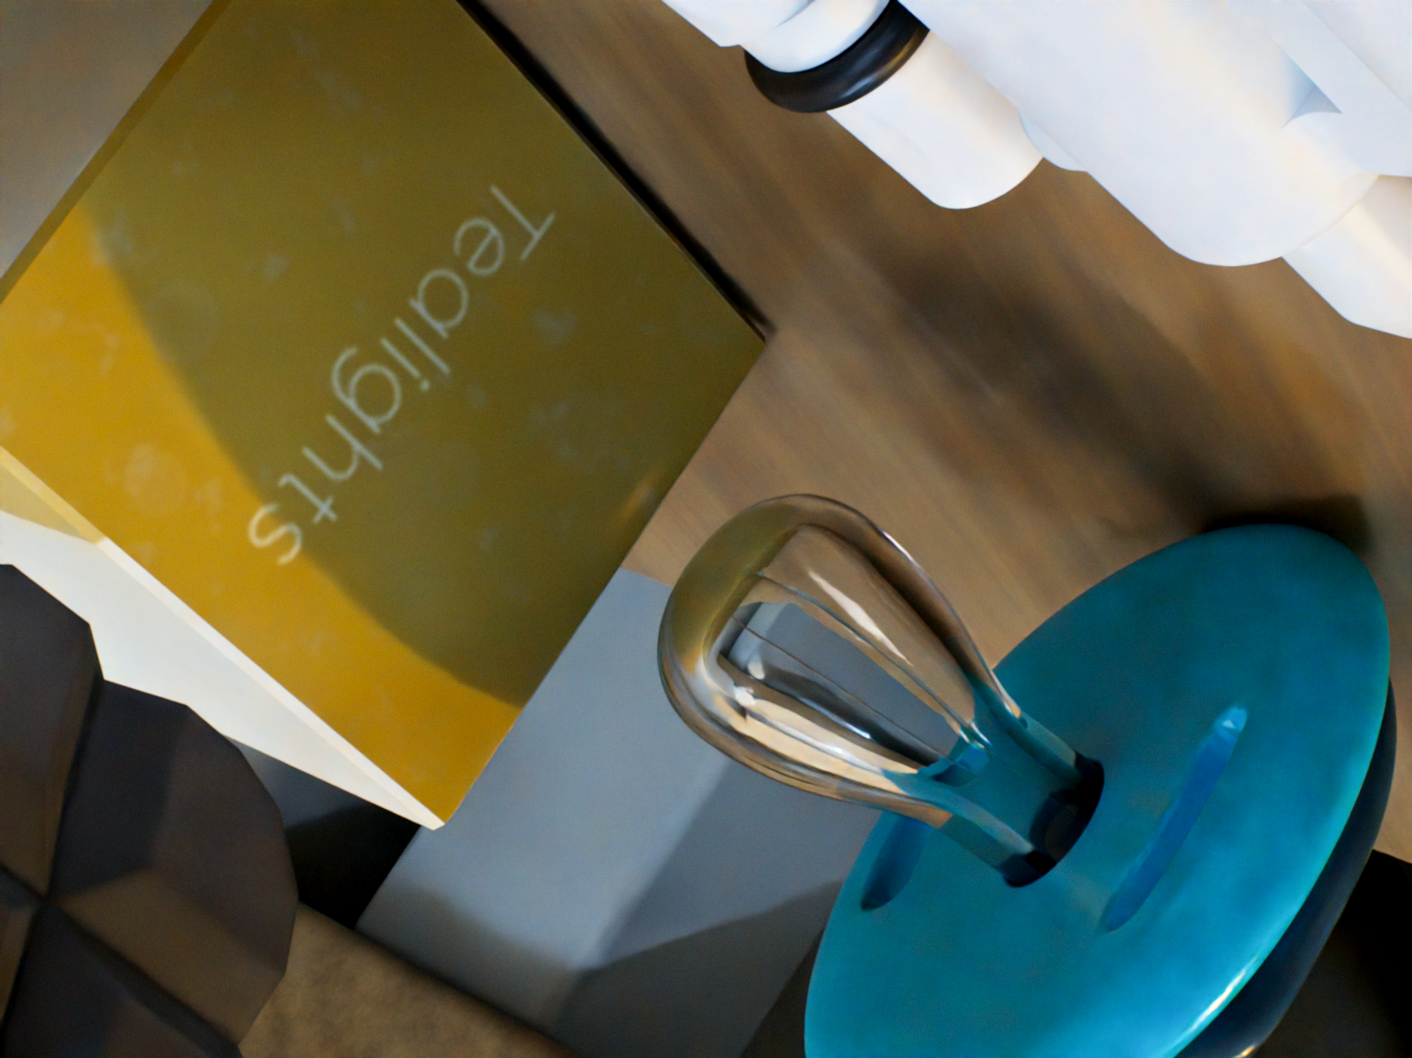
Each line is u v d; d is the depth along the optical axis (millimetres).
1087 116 118
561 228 190
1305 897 154
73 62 179
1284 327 158
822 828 431
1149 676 179
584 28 179
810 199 181
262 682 183
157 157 171
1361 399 160
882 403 205
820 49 133
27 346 167
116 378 172
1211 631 175
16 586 87
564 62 185
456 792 193
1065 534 206
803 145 175
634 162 193
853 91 133
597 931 405
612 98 186
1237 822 155
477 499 190
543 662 196
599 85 185
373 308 182
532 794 425
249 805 93
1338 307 134
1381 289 131
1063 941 165
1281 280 153
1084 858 171
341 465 183
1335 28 102
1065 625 195
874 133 138
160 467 175
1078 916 166
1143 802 168
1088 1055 155
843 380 205
